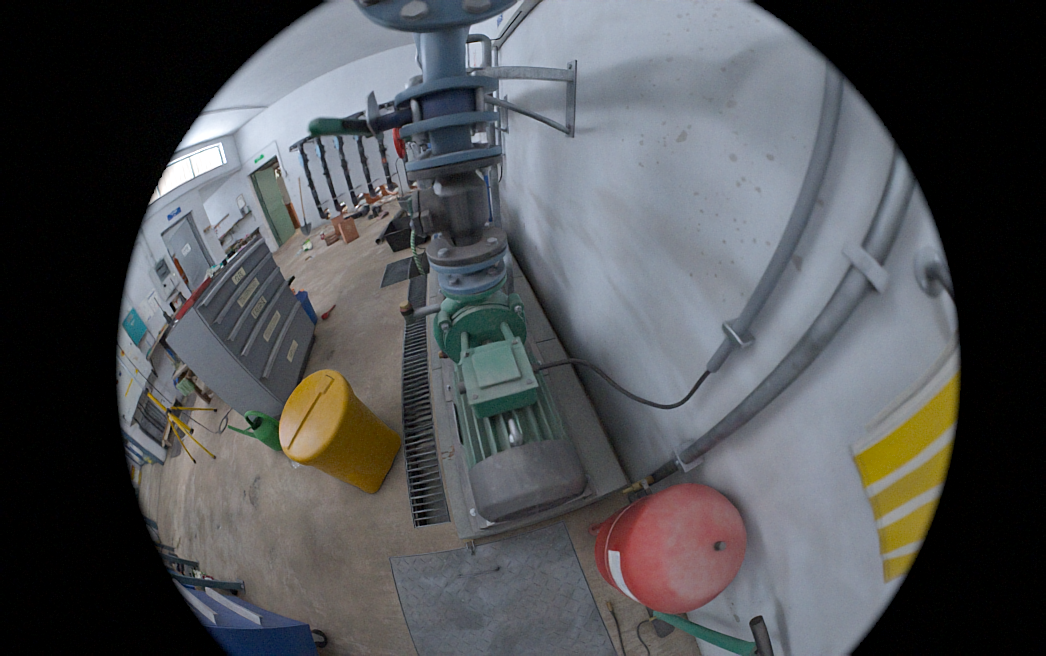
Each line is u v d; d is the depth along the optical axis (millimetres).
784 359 216
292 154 2033
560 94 505
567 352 1259
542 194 965
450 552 713
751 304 259
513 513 377
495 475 380
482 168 342
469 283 523
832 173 83
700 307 403
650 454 702
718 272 336
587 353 1013
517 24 399
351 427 661
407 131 245
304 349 1178
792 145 112
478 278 533
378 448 806
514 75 373
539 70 370
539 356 975
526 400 431
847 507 125
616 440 932
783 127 106
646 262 515
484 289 527
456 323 600
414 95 192
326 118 106
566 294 1061
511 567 693
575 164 630
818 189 104
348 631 419
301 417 579
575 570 685
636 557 320
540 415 459
